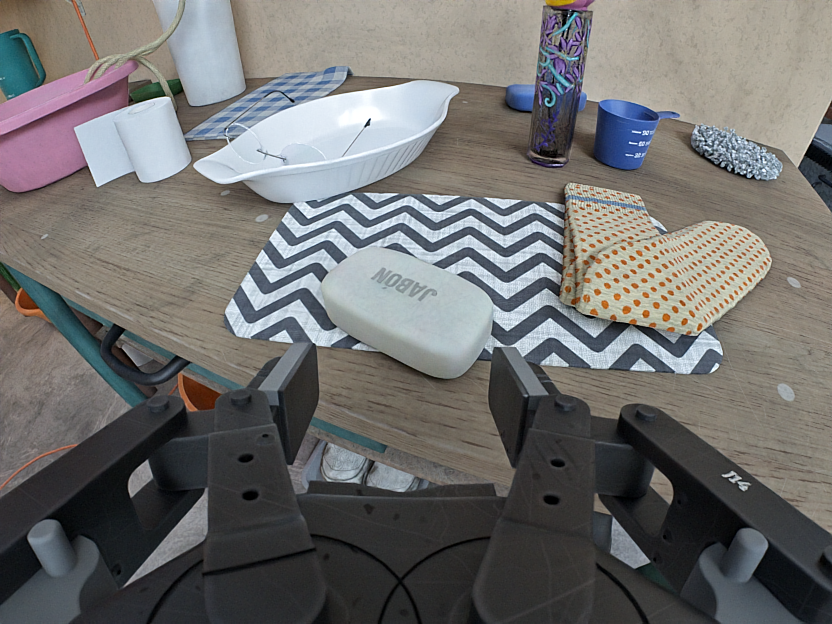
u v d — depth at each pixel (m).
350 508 0.056
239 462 0.056
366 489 0.062
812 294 0.234
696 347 0.205
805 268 0.255
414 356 0.189
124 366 0.281
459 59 0.550
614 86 0.491
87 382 1.108
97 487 0.054
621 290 0.207
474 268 0.257
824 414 0.168
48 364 1.161
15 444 0.935
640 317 0.200
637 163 0.352
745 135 0.451
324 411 0.201
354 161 0.287
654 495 0.082
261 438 0.061
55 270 0.286
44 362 1.167
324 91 0.550
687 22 0.390
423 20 0.522
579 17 0.256
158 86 0.708
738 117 0.440
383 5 0.523
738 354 0.202
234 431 0.064
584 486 0.053
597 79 0.494
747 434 0.167
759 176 0.351
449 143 0.398
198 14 0.468
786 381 0.186
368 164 0.302
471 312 0.189
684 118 0.477
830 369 0.188
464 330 0.182
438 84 0.402
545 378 0.113
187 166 0.405
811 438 0.160
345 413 0.192
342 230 0.291
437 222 0.294
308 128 0.395
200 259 0.280
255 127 0.353
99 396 1.071
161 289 0.258
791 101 0.391
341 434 0.279
